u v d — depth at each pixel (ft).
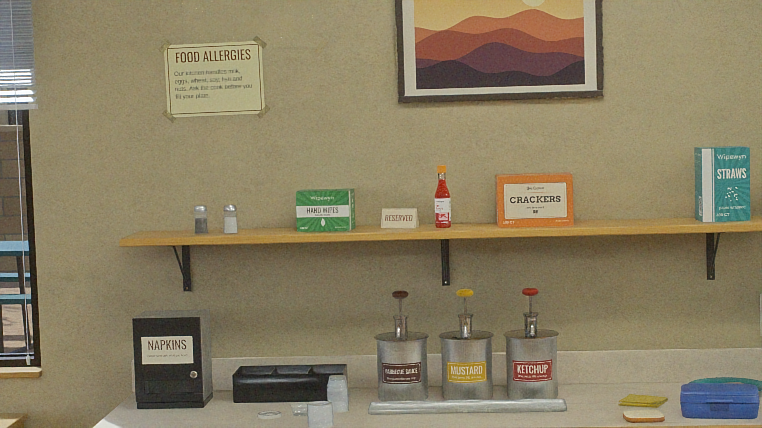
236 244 15.381
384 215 14.952
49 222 15.481
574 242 15.170
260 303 15.417
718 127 14.990
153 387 15.123
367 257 15.311
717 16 14.901
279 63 15.203
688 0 14.906
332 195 14.727
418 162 15.199
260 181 15.313
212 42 15.226
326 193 14.734
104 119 15.358
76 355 15.579
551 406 14.149
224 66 15.232
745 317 15.128
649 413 13.600
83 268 15.499
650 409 13.955
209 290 15.438
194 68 15.252
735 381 14.904
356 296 15.350
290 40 15.177
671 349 15.177
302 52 15.179
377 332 15.368
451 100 15.053
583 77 14.986
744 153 14.473
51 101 15.376
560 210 14.588
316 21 15.145
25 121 15.659
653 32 14.952
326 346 15.412
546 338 14.396
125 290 15.491
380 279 15.321
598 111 15.048
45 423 15.658
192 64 15.250
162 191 15.383
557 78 15.002
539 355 14.391
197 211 14.801
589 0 14.921
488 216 15.201
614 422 13.463
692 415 13.517
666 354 15.144
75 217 15.460
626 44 14.977
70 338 15.568
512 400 14.354
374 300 15.342
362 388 15.344
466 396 14.457
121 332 15.530
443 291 15.292
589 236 15.156
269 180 15.307
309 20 15.149
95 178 15.414
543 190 14.576
